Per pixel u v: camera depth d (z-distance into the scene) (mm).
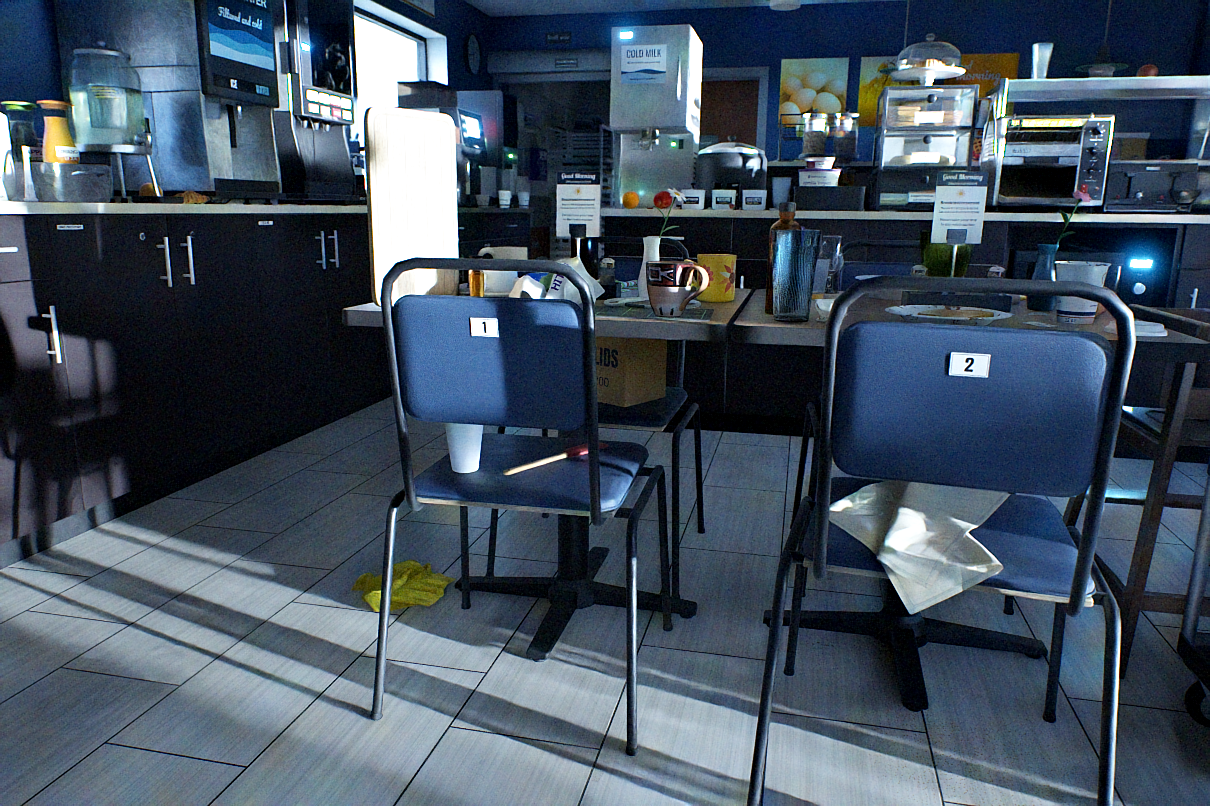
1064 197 3365
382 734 1587
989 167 3490
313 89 3442
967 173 1776
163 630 1966
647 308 1742
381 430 3747
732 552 2450
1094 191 3293
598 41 6868
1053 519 1424
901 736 1598
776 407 3623
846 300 1109
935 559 1249
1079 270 1563
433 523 2650
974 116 3268
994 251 3305
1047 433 1088
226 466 3166
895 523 1353
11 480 2193
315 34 3430
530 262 1330
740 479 3117
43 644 1898
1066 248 3551
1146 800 1430
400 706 1677
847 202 3387
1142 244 3492
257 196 3182
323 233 3473
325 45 3504
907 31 6355
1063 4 6096
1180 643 1631
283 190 3468
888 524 1377
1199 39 5880
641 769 1496
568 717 1646
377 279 1672
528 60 6850
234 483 3011
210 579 2236
